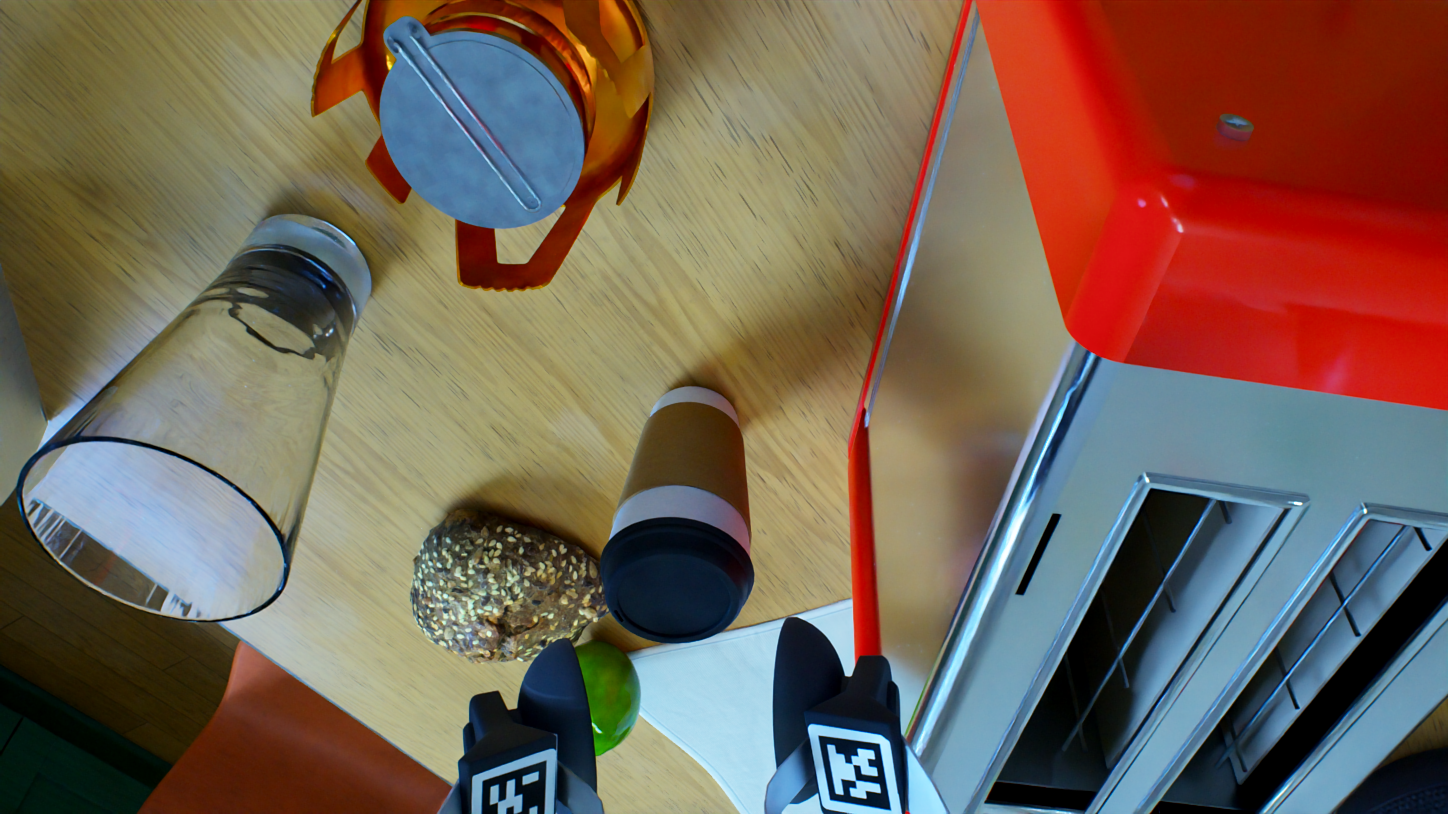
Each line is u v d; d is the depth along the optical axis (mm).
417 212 452
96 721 2089
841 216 444
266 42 406
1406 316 214
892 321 442
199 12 399
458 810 200
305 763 1256
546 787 210
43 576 1802
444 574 557
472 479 556
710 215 447
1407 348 219
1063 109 250
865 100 410
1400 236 204
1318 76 245
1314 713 363
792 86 408
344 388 519
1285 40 258
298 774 1248
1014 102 293
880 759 206
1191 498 317
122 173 446
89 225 463
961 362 322
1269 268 208
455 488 561
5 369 496
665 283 470
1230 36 255
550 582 563
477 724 223
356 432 537
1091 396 232
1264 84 238
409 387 516
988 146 321
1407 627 323
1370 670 337
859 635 424
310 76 414
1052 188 251
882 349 459
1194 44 248
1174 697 300
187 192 450
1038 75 274
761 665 648
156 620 1869
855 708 211
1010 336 275
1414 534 286
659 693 672
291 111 424
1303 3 279
